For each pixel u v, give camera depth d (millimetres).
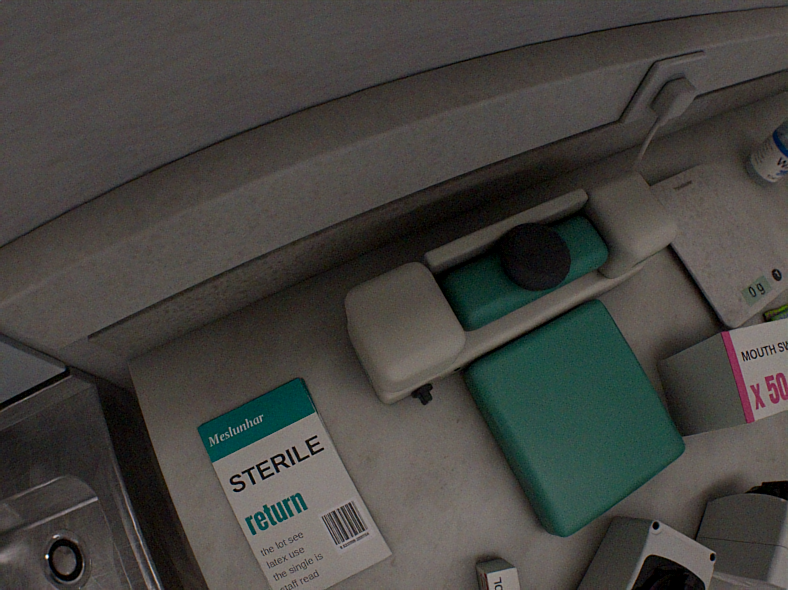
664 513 432
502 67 335
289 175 293
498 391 425
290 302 500
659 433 415
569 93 356
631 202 423
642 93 394
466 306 392
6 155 211
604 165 595
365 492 432
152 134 263
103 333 394
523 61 340
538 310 457
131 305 328
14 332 345
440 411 465
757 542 330
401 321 366
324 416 458
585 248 418
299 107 308
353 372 476
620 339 450
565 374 434
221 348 477
